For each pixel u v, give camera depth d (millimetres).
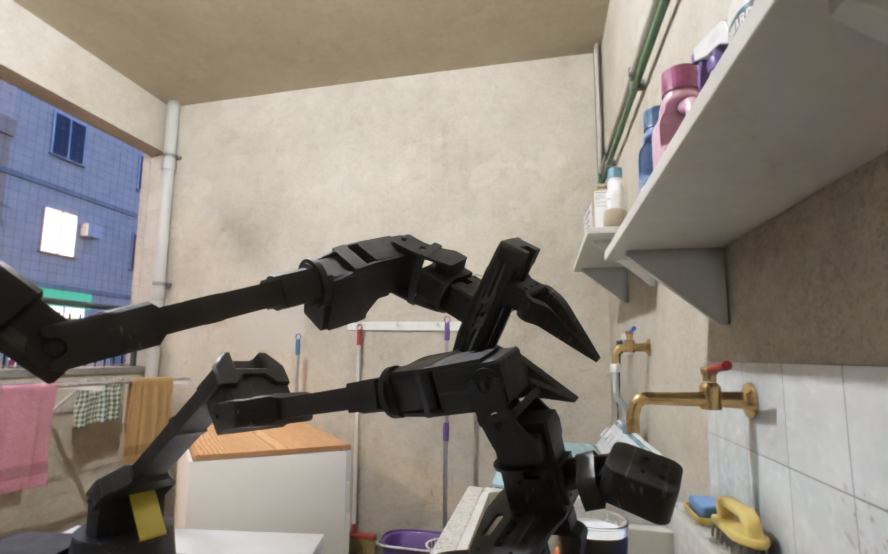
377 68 3035
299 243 3158
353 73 3094
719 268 955
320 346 3035
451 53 2867
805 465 665
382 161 3082
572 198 2761
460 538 824
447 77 3041
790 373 700
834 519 603
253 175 3309
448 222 2926
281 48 2847
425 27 2641
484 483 2694
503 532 353
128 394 2629
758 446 806
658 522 313
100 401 2796
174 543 697
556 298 431
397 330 2924
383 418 2881
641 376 1795
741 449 875
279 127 3304
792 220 705
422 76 3084
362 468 2876
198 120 3482
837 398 591
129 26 2675
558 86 2858
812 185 612
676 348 1322
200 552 802
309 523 1963
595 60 2732
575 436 2606
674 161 546
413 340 2893
